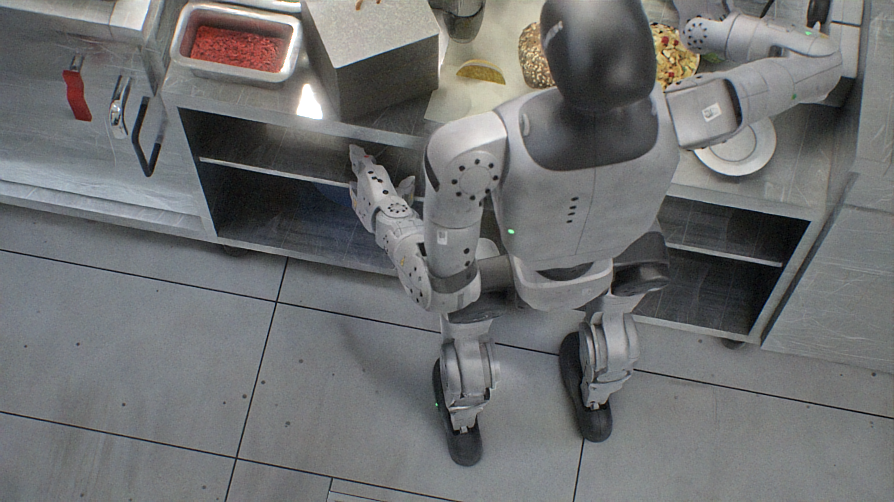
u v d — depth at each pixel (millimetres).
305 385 2756
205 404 2741
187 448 2710
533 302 2042
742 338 2633
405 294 2827
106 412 2734
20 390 2749
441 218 1732
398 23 2016
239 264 2849
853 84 2045
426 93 2150
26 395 2745
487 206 2412
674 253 2677
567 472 2695
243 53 2129
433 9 2204
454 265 1771
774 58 1785
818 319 2440
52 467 2693
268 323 2803
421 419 2732
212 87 2152
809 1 2129
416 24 2015
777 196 2090
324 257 2673
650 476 2693
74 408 2736
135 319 2804
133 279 2835
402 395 2750
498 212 1847
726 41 1860
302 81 2156
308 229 2691
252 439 2716
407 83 2098
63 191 2717
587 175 1688
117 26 2005
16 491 2676
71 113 2415
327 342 2789
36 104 2410
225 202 2699
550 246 1851
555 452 2710
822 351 2557
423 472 2694
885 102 1966
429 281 1803
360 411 2737
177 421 2728
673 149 1706
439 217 1732
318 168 2437
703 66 2170
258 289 2829
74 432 2719
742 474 2696
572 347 2762
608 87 1520
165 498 2673
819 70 1792
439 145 1707
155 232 2873
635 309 2635
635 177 1706
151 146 2468
